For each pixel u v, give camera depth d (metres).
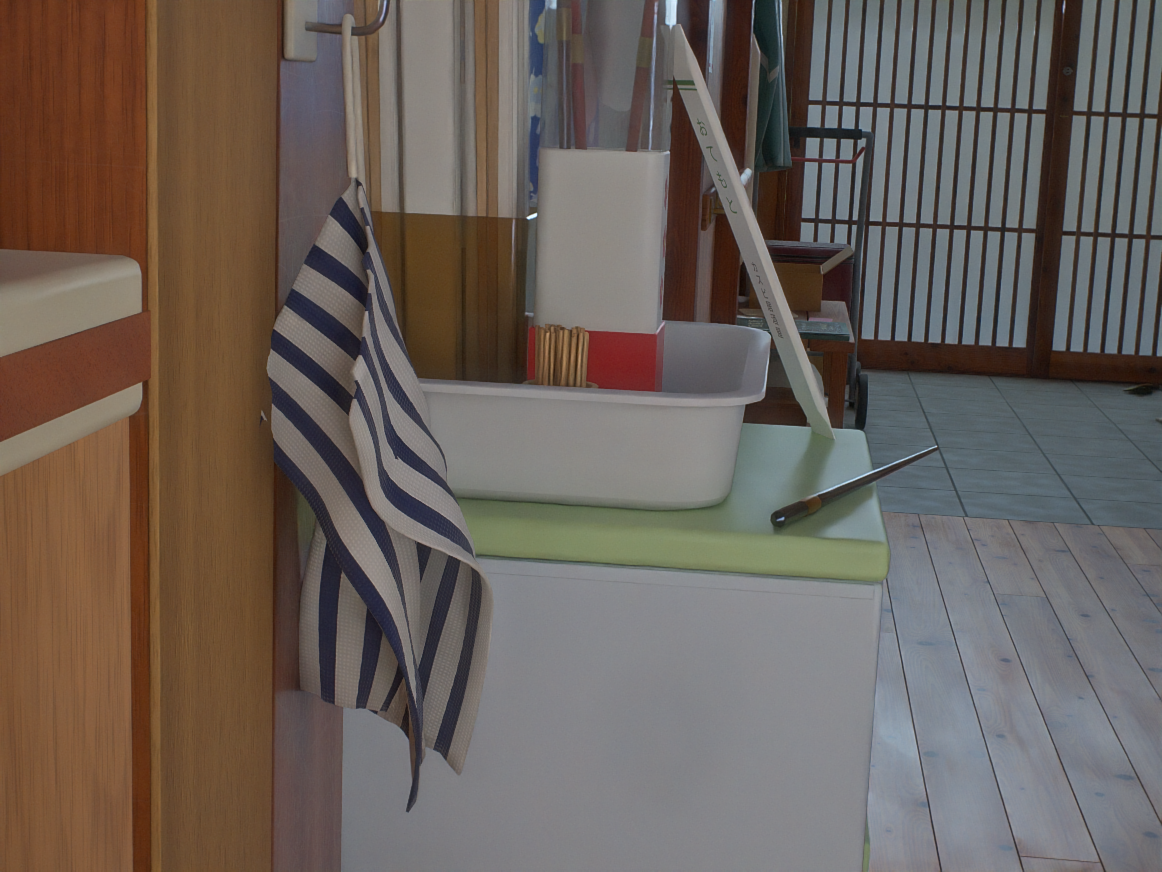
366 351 0.581
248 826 0.610
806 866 0.781
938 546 4.021
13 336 0.321
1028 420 5.714
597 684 0.777
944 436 5.375
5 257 0.368
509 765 0.789
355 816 0.802
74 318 0.348
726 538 0.758
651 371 0.882
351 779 0.799
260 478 0.600
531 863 0.796
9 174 0.489
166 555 0.511
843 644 0.761
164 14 0.483
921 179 6.588
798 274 4.963
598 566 0.767
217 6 0.526
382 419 0.596
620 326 0.880
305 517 0.660
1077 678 3.119
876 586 0.756
